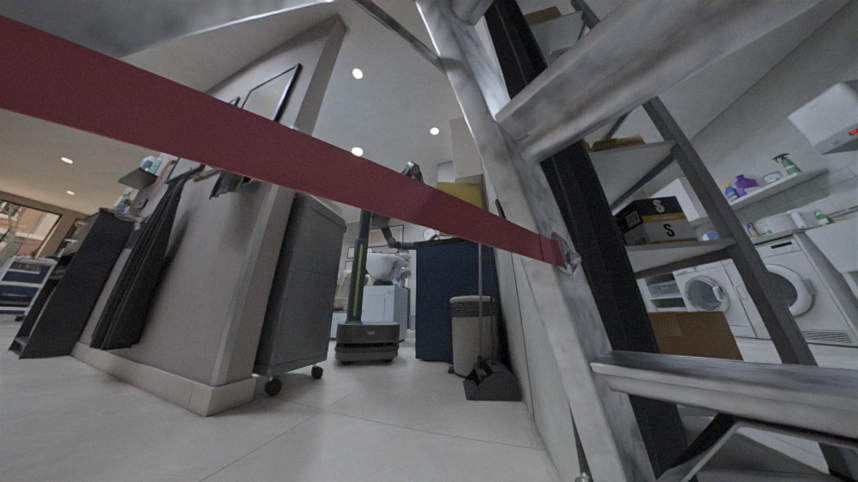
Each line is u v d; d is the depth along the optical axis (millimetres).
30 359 845
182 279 838
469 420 584
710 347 435
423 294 1489
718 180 2198
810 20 1266
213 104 57
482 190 1921
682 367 133
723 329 438
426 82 1960
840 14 1187
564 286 178
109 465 333
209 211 965
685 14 111
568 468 315
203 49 1610
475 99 210
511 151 199
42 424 415
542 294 187
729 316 1780
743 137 1907
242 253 752
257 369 712
